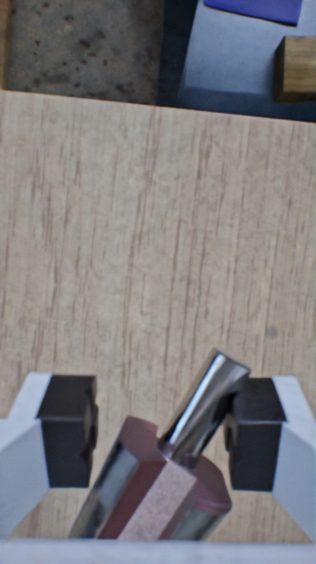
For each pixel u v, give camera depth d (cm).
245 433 8.6
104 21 90.8
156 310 17.5
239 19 76.9
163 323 17.5
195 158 17.1
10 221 17.1
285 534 18.3
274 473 9.0
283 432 8.5
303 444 8.0
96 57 91.2
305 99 76.0
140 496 9.0
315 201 17.4
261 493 18.1
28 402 9.0
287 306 17.6
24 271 17.3
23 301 17.4
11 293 17.3
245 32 77.1
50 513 18.0
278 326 17.7
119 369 17.6
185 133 17.1
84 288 17.4
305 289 17.6
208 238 17.4
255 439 8.7
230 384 9.2
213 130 17.1
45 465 8.9
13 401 17.6
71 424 8.6
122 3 90.6
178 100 74.7
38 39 90.7
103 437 17.8
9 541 5.4
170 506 9.1
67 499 17.9
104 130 17.0
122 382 17.7
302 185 17.3
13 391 17.6
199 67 77.3
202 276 17.5
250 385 9.5
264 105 78.0
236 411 8.8
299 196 17.3
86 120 16.9
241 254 17.4
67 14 90.5
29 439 8.4
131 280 17.4
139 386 17.7
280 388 9.4
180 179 17.2
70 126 16.9
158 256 17.4
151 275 17.4
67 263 17.3
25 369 17.5
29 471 8.6
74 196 17.1
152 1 90.8
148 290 17.4
